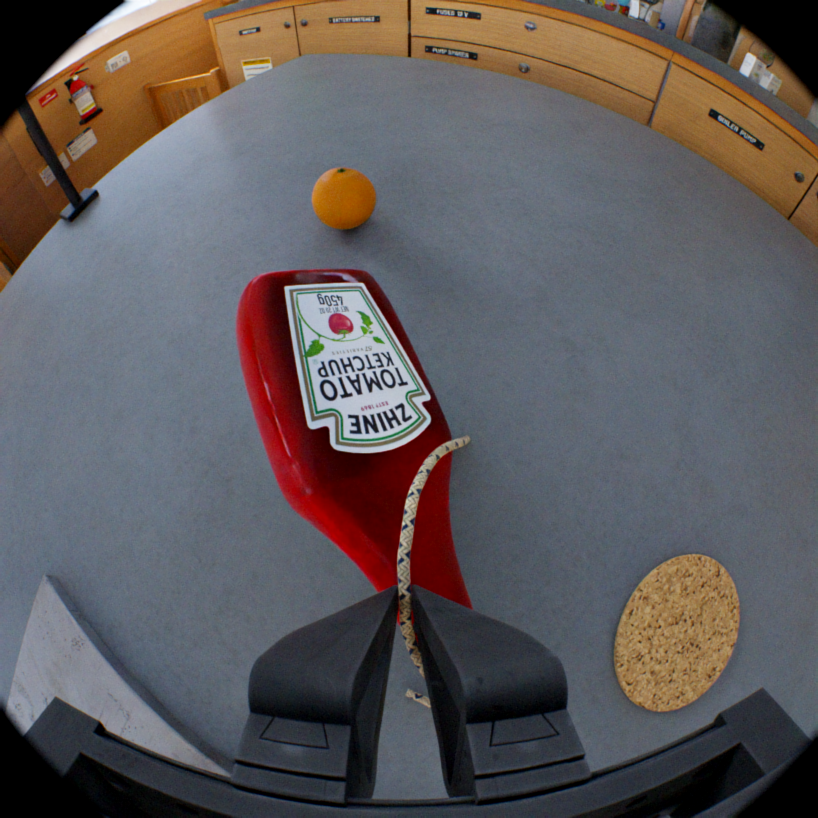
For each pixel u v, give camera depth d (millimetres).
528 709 55
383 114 380
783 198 467
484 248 279
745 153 459
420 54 667
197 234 293
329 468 145
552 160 341
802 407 232
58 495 199
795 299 287
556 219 297
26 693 117
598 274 273
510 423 224
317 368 157
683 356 246
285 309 160
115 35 657
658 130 563
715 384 237
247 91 460
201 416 224
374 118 375
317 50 733
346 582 190
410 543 128
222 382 234
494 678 59
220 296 262
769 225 346
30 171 740
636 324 255
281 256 276
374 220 291
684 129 519
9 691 121
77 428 220
